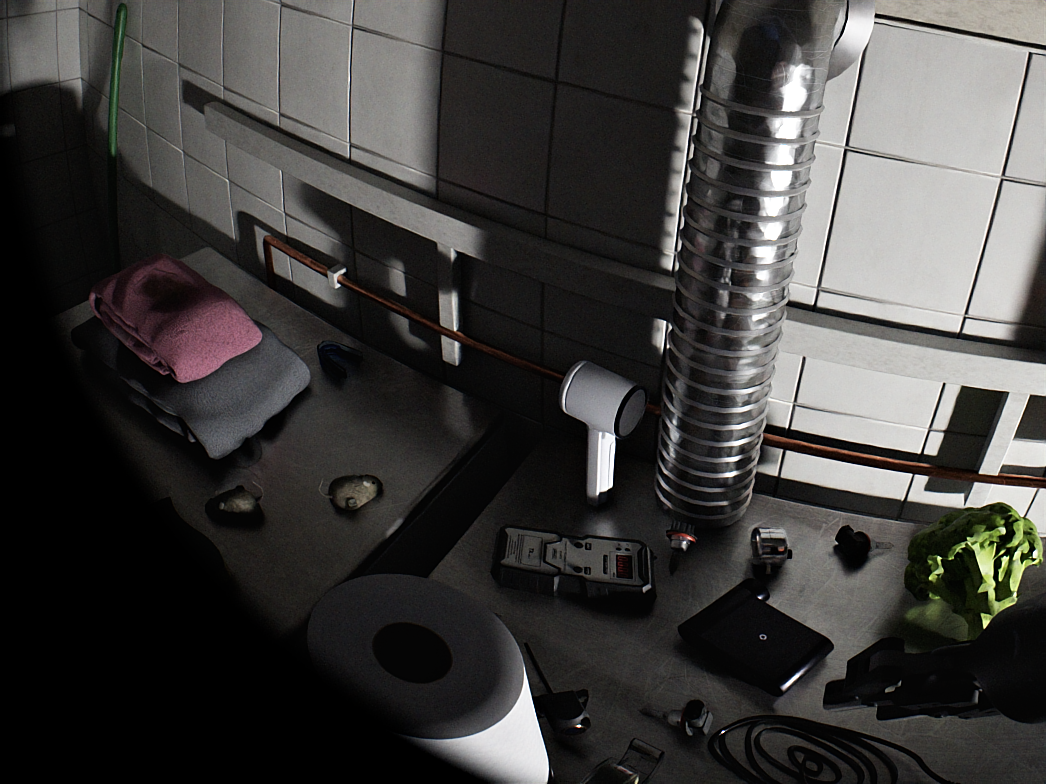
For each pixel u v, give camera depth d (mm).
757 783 320
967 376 693
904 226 724
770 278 613
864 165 724
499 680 231
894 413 747
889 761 352
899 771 343
